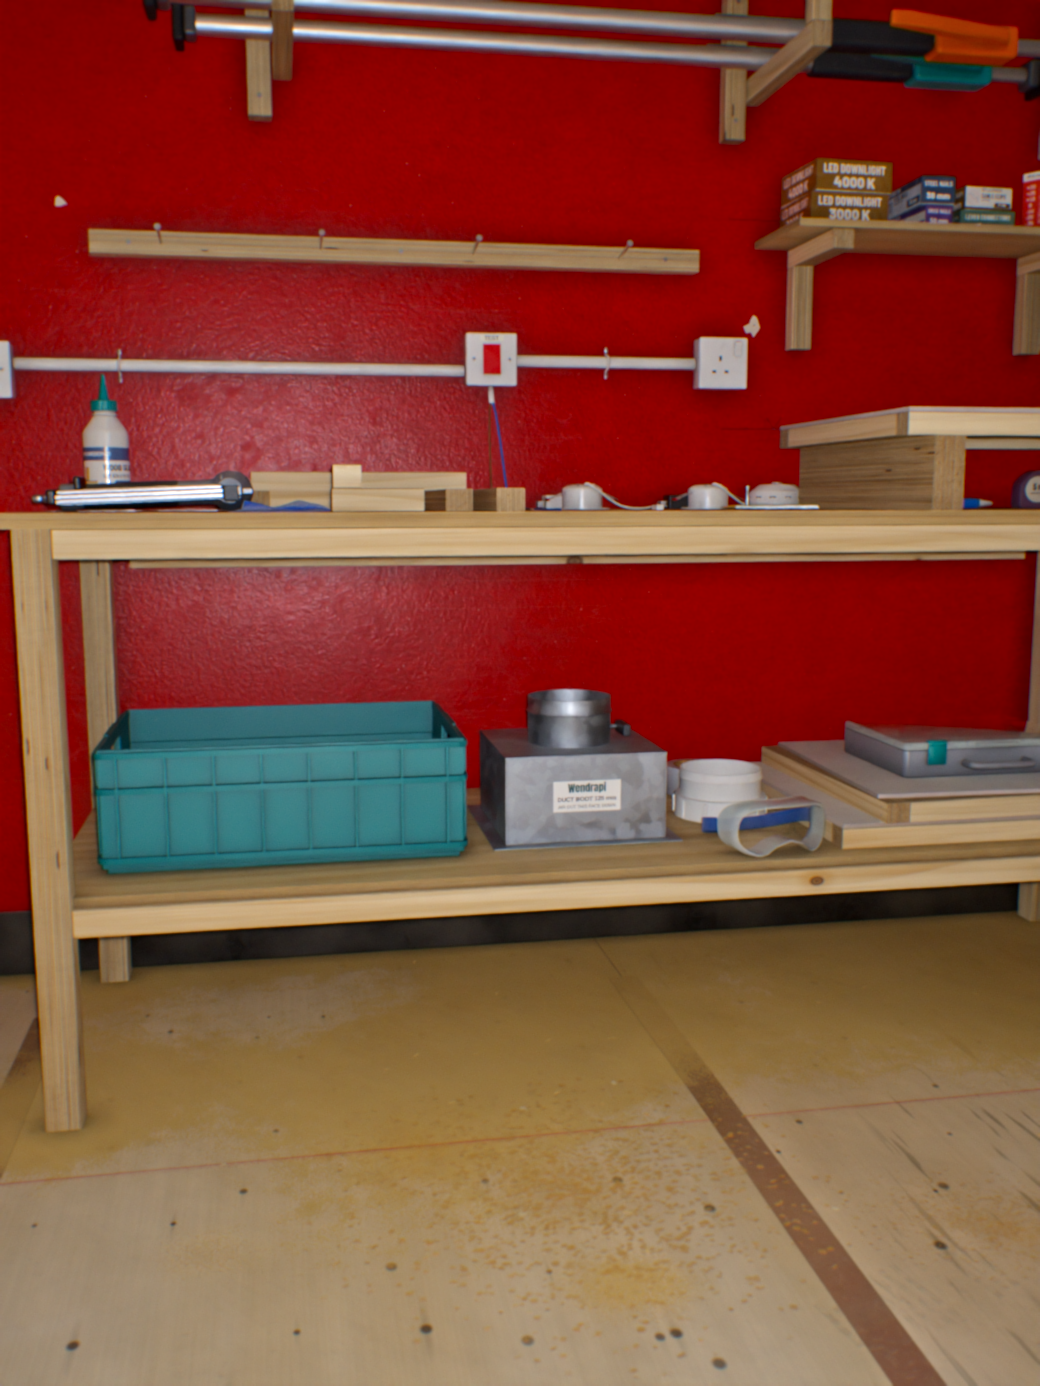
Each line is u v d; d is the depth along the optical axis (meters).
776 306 2.269
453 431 2.198
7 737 2.136
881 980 2.153
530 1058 1.854
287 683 2.207
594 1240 1.396
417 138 2.119
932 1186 1.505
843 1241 1.393
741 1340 1.229
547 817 1.865
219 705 2.191
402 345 2.162
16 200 2.023
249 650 2.187
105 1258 1.365
